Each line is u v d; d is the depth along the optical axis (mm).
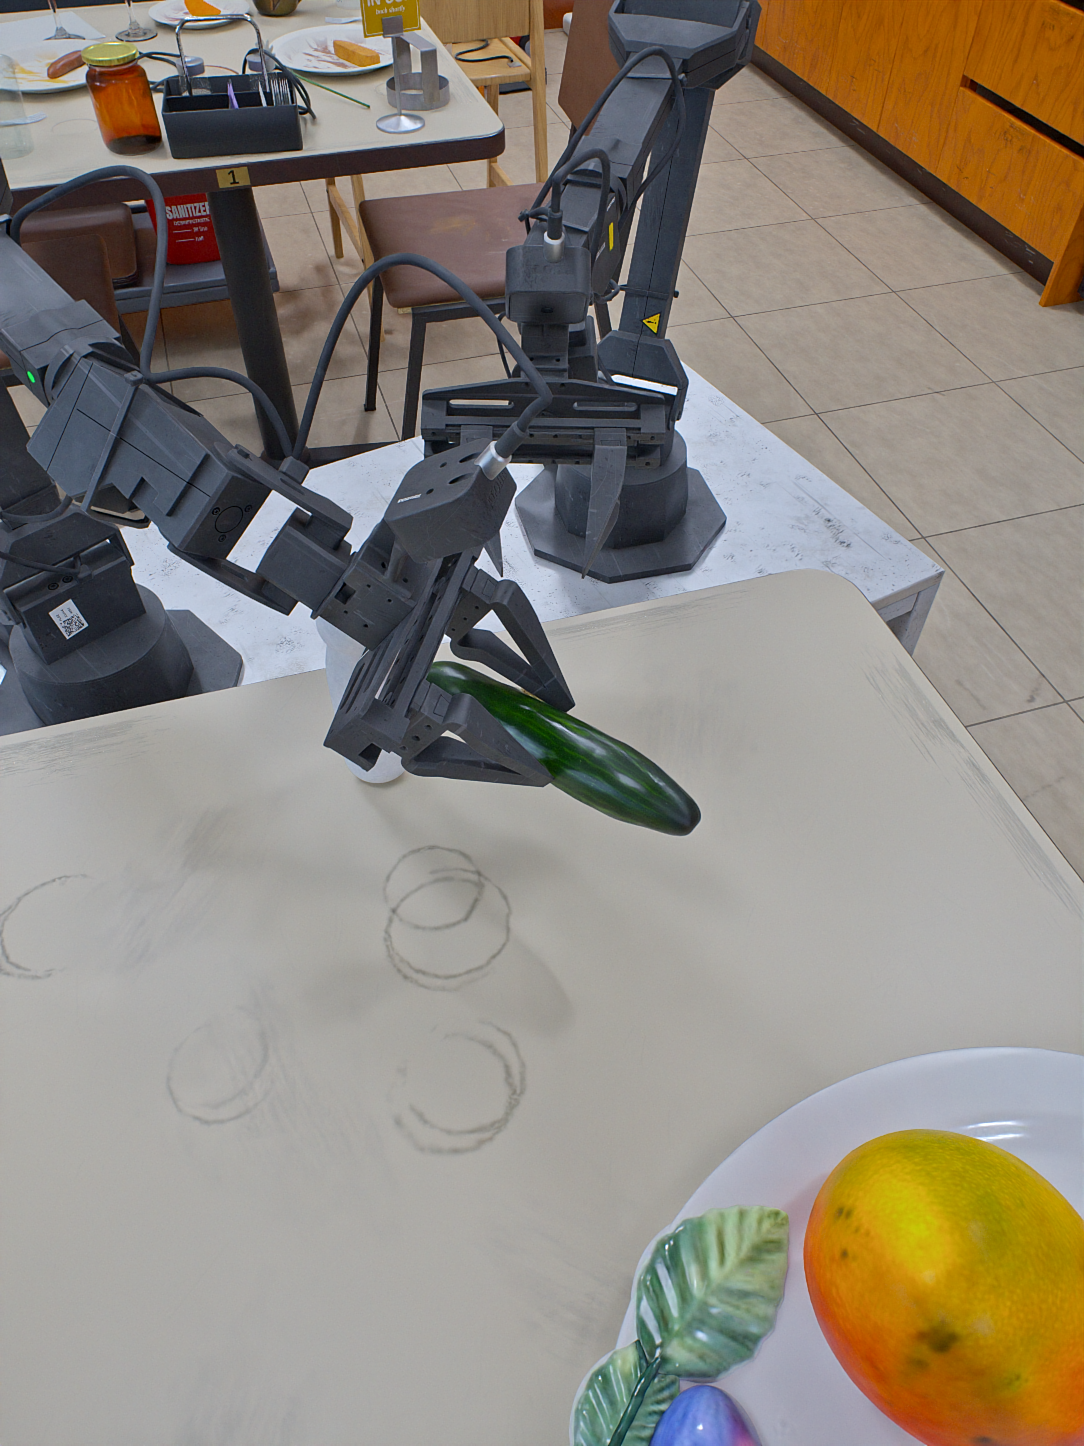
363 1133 531
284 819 660
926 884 629
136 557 1031
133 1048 560
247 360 1909
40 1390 457
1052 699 1750
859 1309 370
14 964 593
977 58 2661
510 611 543
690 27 766
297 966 592
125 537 1051
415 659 499
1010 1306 352
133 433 482
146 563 1025
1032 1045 563
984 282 2721
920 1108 516
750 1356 455
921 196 3072
